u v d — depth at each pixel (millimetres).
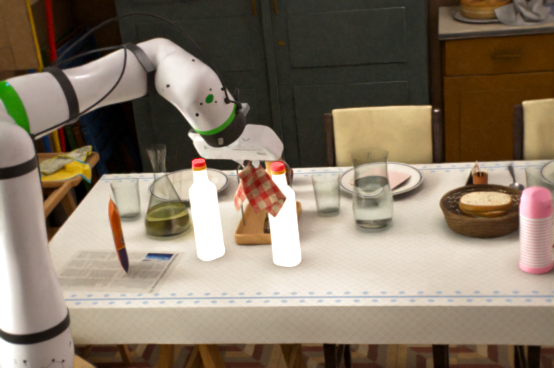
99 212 2745
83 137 4132
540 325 2080
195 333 2227
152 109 3938
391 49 3682
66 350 1800
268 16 3696
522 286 2143
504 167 2749
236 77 3829
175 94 1916
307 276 2279
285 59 3768
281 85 3814
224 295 2236
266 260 2374
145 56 1963
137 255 2470
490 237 2360
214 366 2348
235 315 2192
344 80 3765
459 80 3828
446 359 2930
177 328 2230
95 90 1910
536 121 2751
